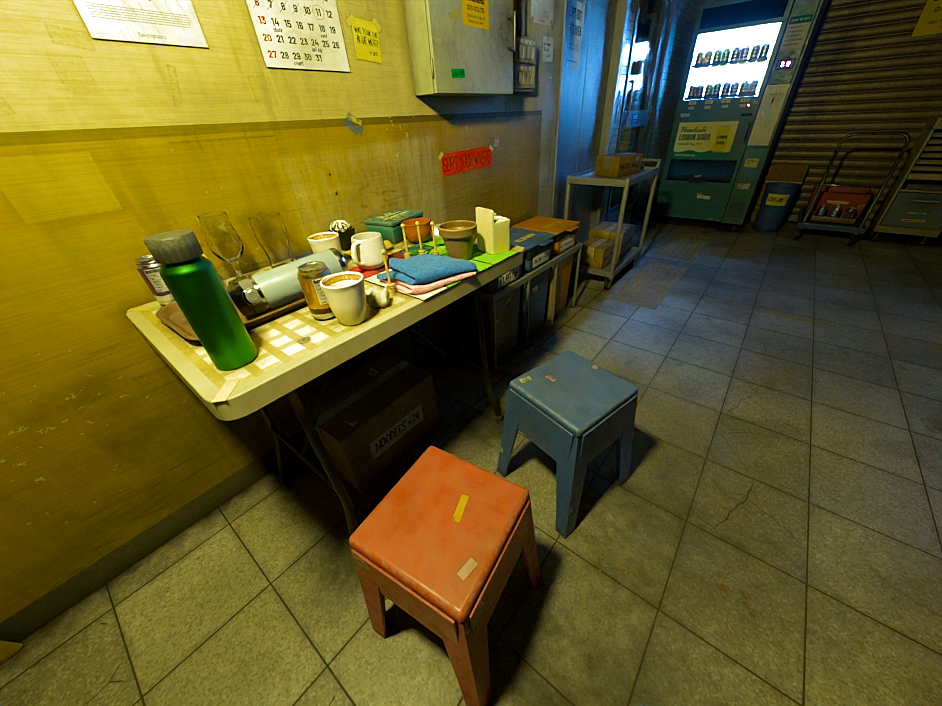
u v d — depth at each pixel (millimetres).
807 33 2693
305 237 1151
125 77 749
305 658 857
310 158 1086
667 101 3484
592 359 1835
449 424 1490
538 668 822
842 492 1156
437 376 1772
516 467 1294
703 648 840
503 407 1562
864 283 2440
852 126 3199
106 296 833
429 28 1142
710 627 873
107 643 900
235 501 1227
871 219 3398
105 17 703
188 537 1125
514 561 750
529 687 796
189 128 852
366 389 1284
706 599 922
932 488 1154
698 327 2053
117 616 949
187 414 1046
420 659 846
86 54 701
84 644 900
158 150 823
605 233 2631
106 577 1015
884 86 2991
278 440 1187
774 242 3229
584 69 2228
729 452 1308
